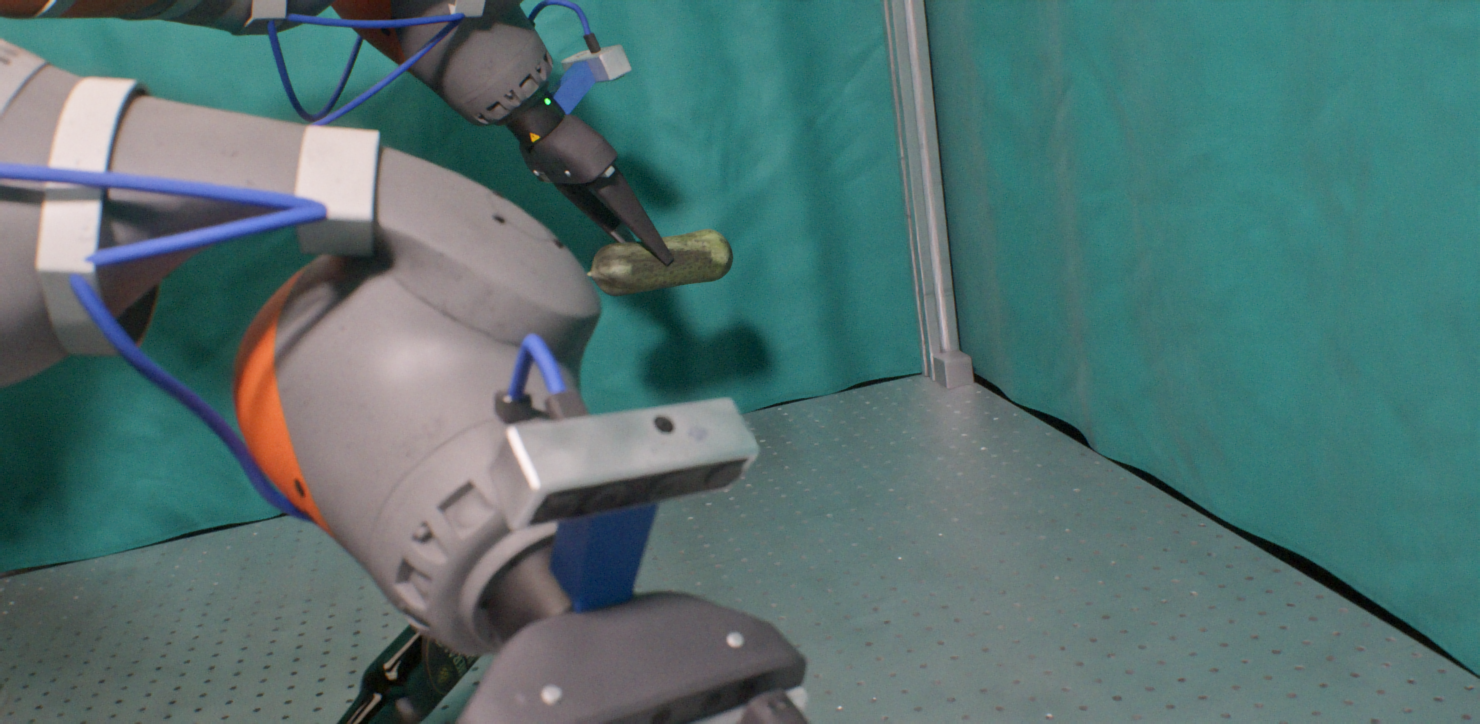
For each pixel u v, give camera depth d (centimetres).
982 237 146.4
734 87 147.9
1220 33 95.7
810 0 148.1
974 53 136.7
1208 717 82.1
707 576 113.1
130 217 44.6
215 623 119.4
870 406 152.2
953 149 149.9
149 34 130.9
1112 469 123.2
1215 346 104.8
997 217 139.8
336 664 107.6
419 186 49.2
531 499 38.6
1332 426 93.9
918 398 152.5
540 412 48.0
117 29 129.8
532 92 109.9
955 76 144.6
